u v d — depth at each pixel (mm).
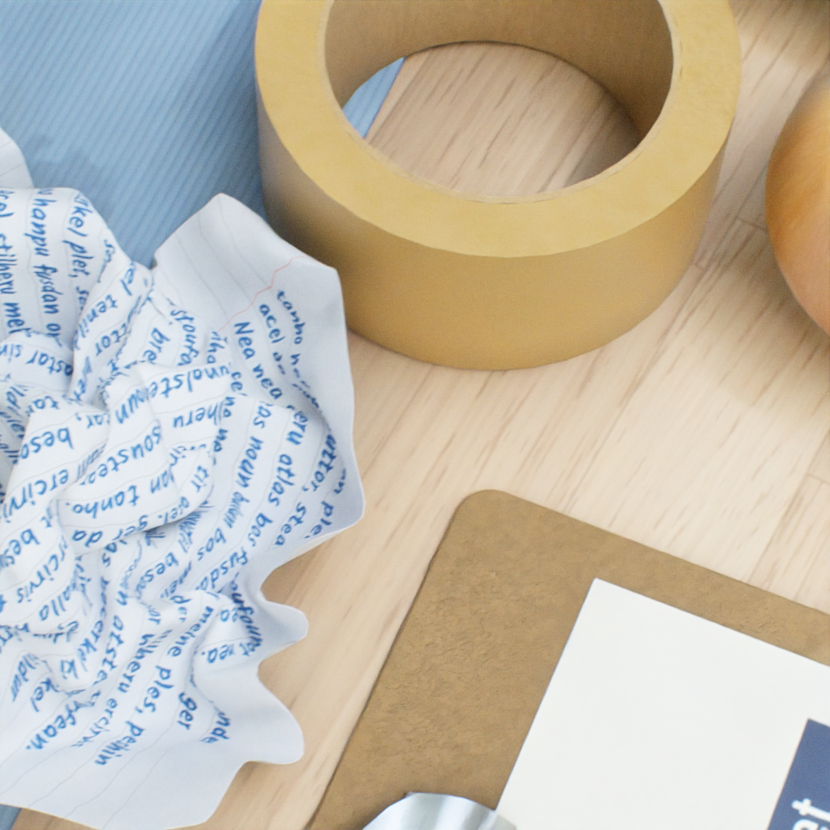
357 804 500
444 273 518
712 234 571
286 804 504
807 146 513
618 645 516
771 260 568
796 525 535
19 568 473
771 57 595
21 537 473
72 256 511
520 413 548
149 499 494
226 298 551
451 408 548
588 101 588
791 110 588
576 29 580
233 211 543
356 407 548
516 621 520
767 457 543
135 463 494
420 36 587
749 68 594
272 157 535
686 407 549
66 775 494
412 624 519
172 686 513
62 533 480
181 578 515
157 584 509
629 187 518
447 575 525
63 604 482
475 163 580
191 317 527
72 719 508
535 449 543
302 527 525
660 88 555
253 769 507
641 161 522
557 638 518
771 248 569
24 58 590
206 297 554
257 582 498
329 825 498
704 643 517
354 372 552
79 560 500
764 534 534
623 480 540
